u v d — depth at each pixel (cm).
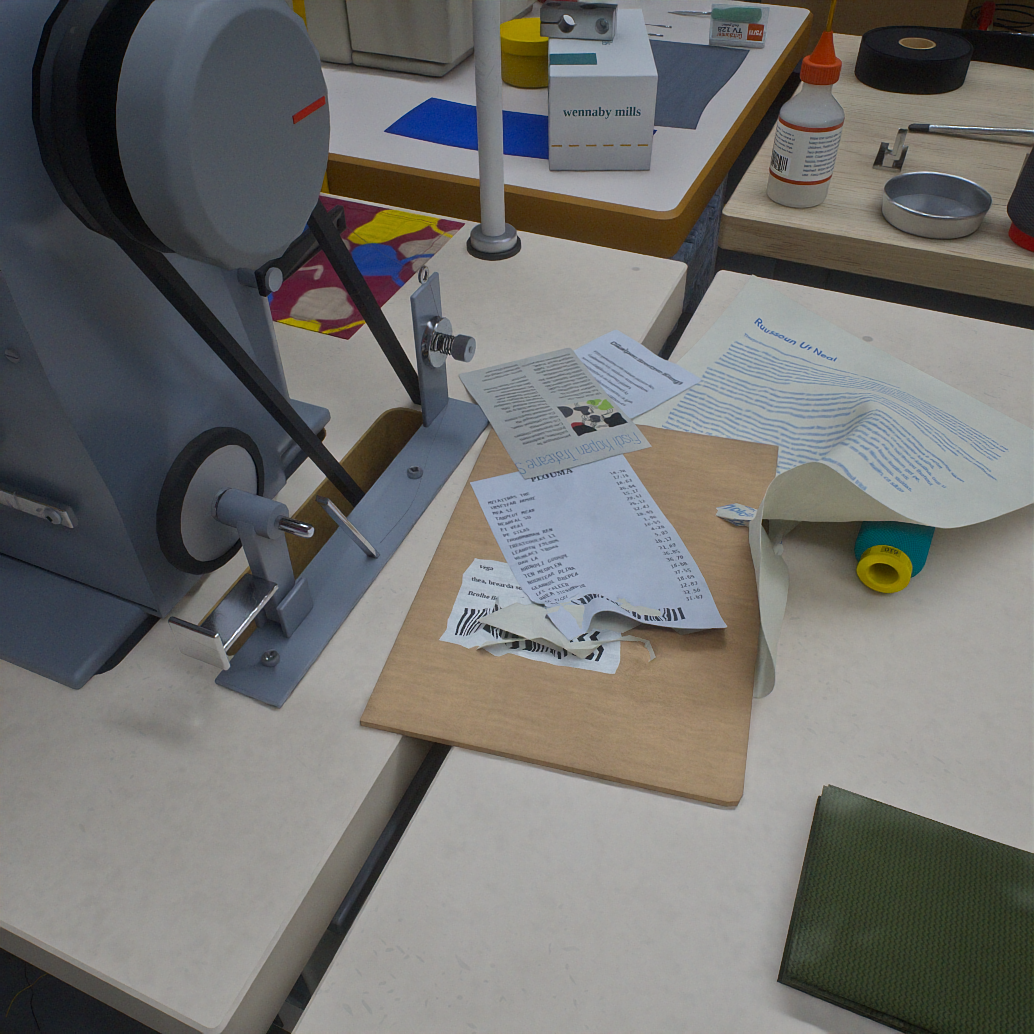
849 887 31.2
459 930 31.7
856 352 55.4
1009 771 35.7
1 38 27.8
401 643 40.1
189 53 25.0
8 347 32.4
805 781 35.6
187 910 32.4
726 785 35.1
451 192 71.2
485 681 38.6
